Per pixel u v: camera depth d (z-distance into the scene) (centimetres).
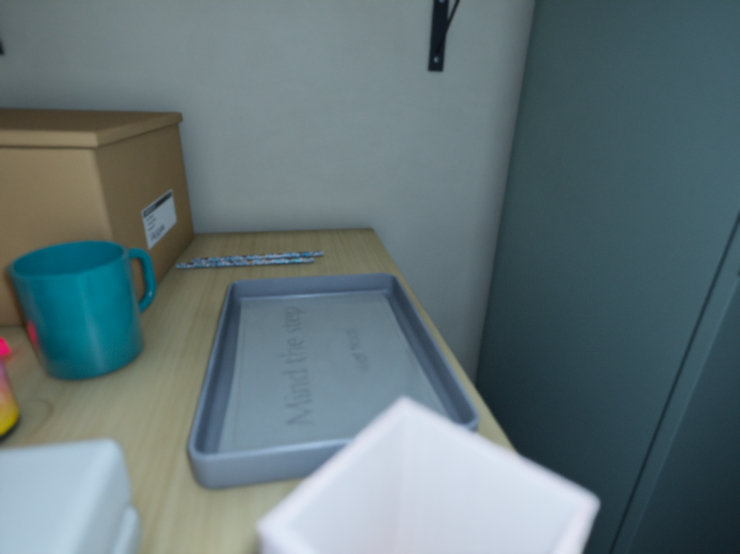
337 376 35.4
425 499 19.8
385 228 76.4
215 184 68.2
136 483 26.8
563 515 15.4
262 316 44.0
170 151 57.7
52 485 18.0
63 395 33.9
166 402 33.5
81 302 32.9
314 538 15.7
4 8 55.2
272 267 58.3
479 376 90.2
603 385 54.2
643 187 46.7
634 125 47.5
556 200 61.7
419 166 73.1
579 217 57.0
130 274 36.6
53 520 16.6
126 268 35.7
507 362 78.1
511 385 77.1
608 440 53.8
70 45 57.9
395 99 68.0
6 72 57.8
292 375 35.4
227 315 42.3
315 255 62.1
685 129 41.5
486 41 67.1
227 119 64.8
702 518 51.9
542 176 64.7
